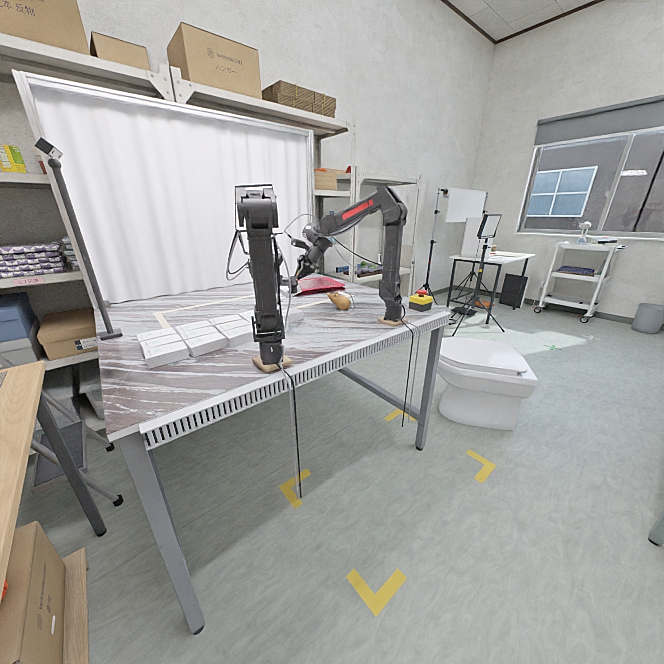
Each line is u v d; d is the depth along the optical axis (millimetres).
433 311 1176
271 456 1480
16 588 729
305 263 1098
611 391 2003
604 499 1251
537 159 3519
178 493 1287
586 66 2966
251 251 642
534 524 1152
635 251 3029
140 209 1270
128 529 1141
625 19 2703
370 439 1588
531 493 1279
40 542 867
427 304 1176
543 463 1431
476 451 1505
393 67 2639
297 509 1215
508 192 3769
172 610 907
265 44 1923
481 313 3563
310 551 1064
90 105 1078
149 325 1042
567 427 1670
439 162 3478
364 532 1126
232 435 1622
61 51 1093
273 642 838
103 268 1249
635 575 989
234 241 647
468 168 3918
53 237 1549
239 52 1515
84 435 1299
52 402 1302
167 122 1233
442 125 3313
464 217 3496
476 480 1342
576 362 2392
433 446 1539
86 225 1178
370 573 998
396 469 1402
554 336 2894
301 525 1152
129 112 1153
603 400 1908
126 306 1258
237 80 1547
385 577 987
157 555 1053
